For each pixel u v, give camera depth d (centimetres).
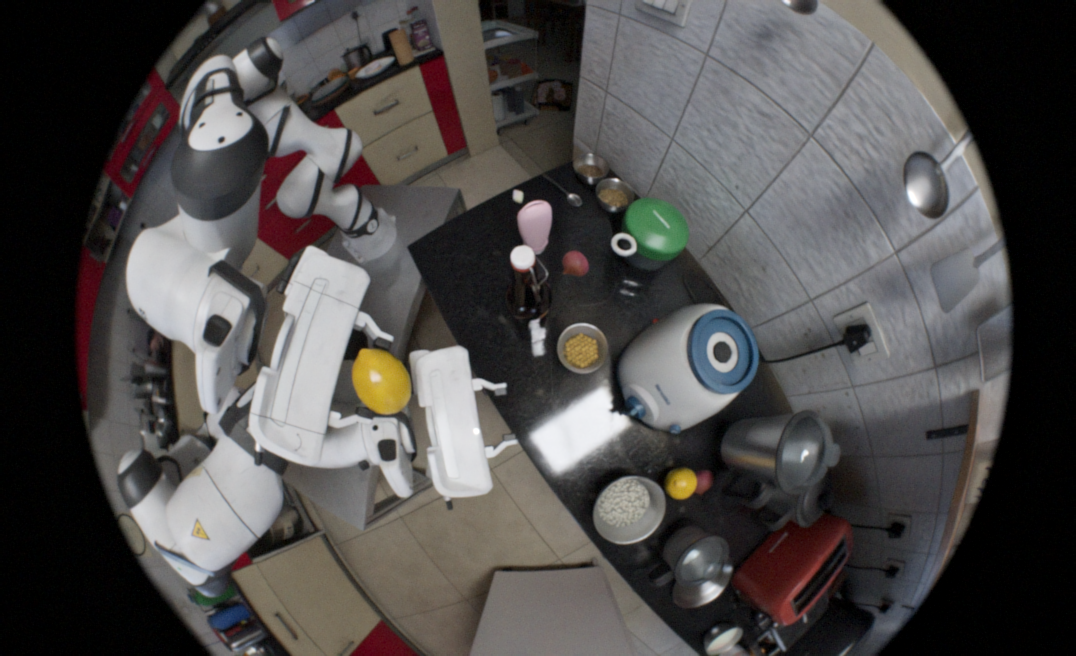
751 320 52.9
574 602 75.5
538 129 186.4
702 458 47.8
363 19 75.3
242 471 15.3
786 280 39.3
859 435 30.7
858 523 29.3
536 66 138.4
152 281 6.5
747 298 51.1
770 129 26.1
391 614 94.8
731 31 18.6
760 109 25.2
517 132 185.4
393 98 106.1
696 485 44.3
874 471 26.1
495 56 150.9
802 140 22.5
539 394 51.6
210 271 11.9
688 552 33.7
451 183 170.9
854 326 27.2
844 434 35.0
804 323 39.1
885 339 22.1
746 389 51.4
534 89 201.2
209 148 7.0
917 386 15.9
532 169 173.5
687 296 57.0
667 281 57.8
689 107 36.0
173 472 11.0
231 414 17.2
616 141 58.3
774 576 28.4
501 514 118.8
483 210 62.6
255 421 14.3
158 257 6.9
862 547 25.5
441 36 86.2
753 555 38.3
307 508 112.1
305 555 79.4
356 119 103.0
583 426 50.0
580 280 57.7
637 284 57.6
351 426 27.9
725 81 26.5
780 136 25.4
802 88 16.9
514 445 128.5
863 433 29.5
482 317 55.5
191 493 8.5
